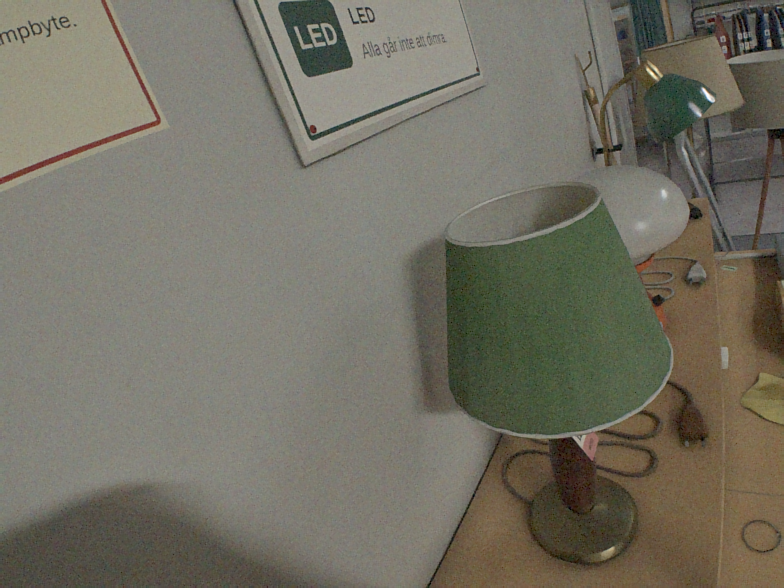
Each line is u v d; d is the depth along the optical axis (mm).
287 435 345
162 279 269
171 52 272
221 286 302
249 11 314
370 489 423
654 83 869
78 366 228
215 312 298
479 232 418
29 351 209
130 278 253
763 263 1080
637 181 621
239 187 315
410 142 495
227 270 306
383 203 452
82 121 227
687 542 428
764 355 820
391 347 456
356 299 414
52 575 208
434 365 524
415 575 482
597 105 1218
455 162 580
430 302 520
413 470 483
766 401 713
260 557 319
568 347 305
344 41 400
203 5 290
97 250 238
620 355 307
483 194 647
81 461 227
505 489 582
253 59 325
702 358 651
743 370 811
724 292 1043
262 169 332
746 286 1028
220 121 303
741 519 573
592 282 299
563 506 498
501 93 720
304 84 359
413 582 478
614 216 611
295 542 347
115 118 242
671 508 469
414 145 501
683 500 471
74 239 228
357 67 414
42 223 215
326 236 385
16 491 199
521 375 322
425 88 513
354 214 415
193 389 283
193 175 286
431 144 532
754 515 569
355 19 413
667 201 602
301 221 362
